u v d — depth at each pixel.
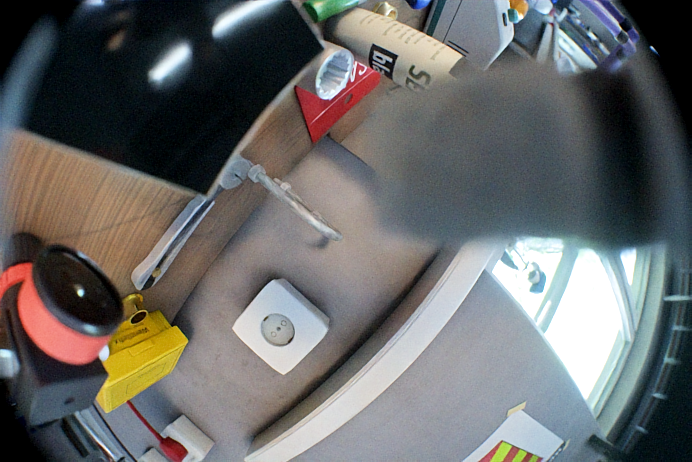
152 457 0.183
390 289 0.251
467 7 0.129
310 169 0.274
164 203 0.129
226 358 0.244
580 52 0.468
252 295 0.255
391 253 0.256
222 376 0.240
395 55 0.109
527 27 0.275
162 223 0.139
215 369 0.242
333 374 0.236
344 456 0.216
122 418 0.220
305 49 0.051
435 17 0.171
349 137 0.343
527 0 0.213
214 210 0.193
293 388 0.237
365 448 0.218
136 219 0.111
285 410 0.232
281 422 0.214
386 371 0.185
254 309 0.209
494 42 0.148
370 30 0.104
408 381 0.233
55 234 0.051
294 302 0.209
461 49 0.192
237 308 0.253
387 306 0.248
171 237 0.146
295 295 0.227
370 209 0.264
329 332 0.246
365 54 0.121
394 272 0.253
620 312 0.391
